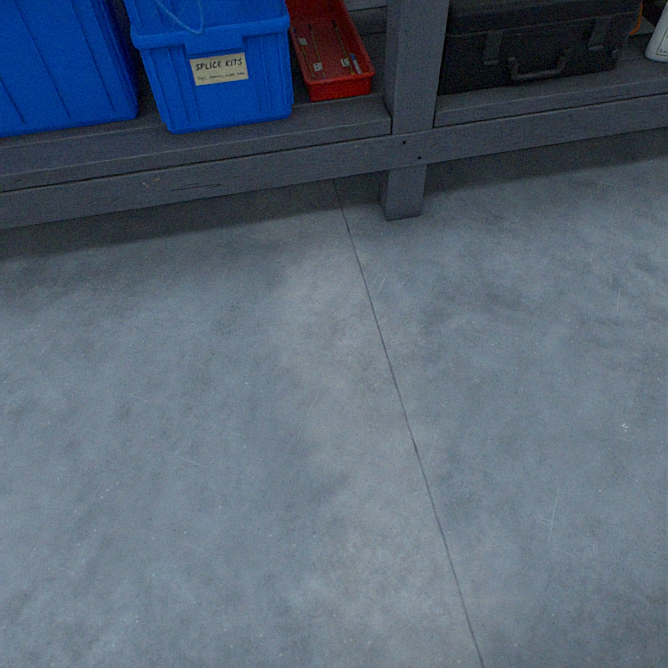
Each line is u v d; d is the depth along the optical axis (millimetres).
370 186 1443
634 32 1231
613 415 1045
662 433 1021
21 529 953
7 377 1133
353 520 945
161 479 998
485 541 919
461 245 1312
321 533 934
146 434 1050
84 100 1091
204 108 1075
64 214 1151
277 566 906
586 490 964
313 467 1003
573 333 1156
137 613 871
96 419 1072
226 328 1190
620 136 1533
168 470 1007
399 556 909
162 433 1051
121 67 1062
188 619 864
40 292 1264
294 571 901
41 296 1257
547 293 1220
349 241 1330
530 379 1095
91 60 1033
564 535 921
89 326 1204
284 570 902
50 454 1032
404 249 1310
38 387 1118
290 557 913
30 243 1357
